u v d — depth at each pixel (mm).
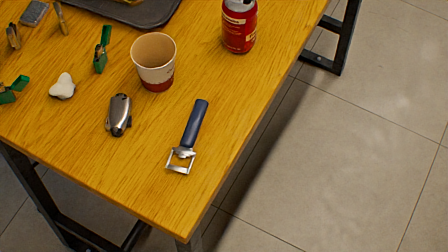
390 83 2256
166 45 1074
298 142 2132
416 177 2053
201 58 1143
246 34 1092
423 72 2282
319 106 2207
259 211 2002
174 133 1061
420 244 1926
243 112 1080
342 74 2279
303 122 2174
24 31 1187
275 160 2097
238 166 2088
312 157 2101
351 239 1943
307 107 2206
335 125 2165
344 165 2083
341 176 2061
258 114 1078
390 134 2143
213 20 1190
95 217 1997
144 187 1008
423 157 2092
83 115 1082
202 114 1065
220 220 1987
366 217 1982
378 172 2066
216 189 1013
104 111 1086
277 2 1213
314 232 1959
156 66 1126
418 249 1917
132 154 1041
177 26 1184
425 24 2407
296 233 1959
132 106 1090
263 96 1097
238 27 1071
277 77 1118
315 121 2175
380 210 1993
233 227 1974
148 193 1003
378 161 2088
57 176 2077
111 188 1008
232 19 1056
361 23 2409
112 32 1180
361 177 2058
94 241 1682
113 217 1997
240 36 1093
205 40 1165
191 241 1151
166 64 1023
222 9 1064
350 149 2114
